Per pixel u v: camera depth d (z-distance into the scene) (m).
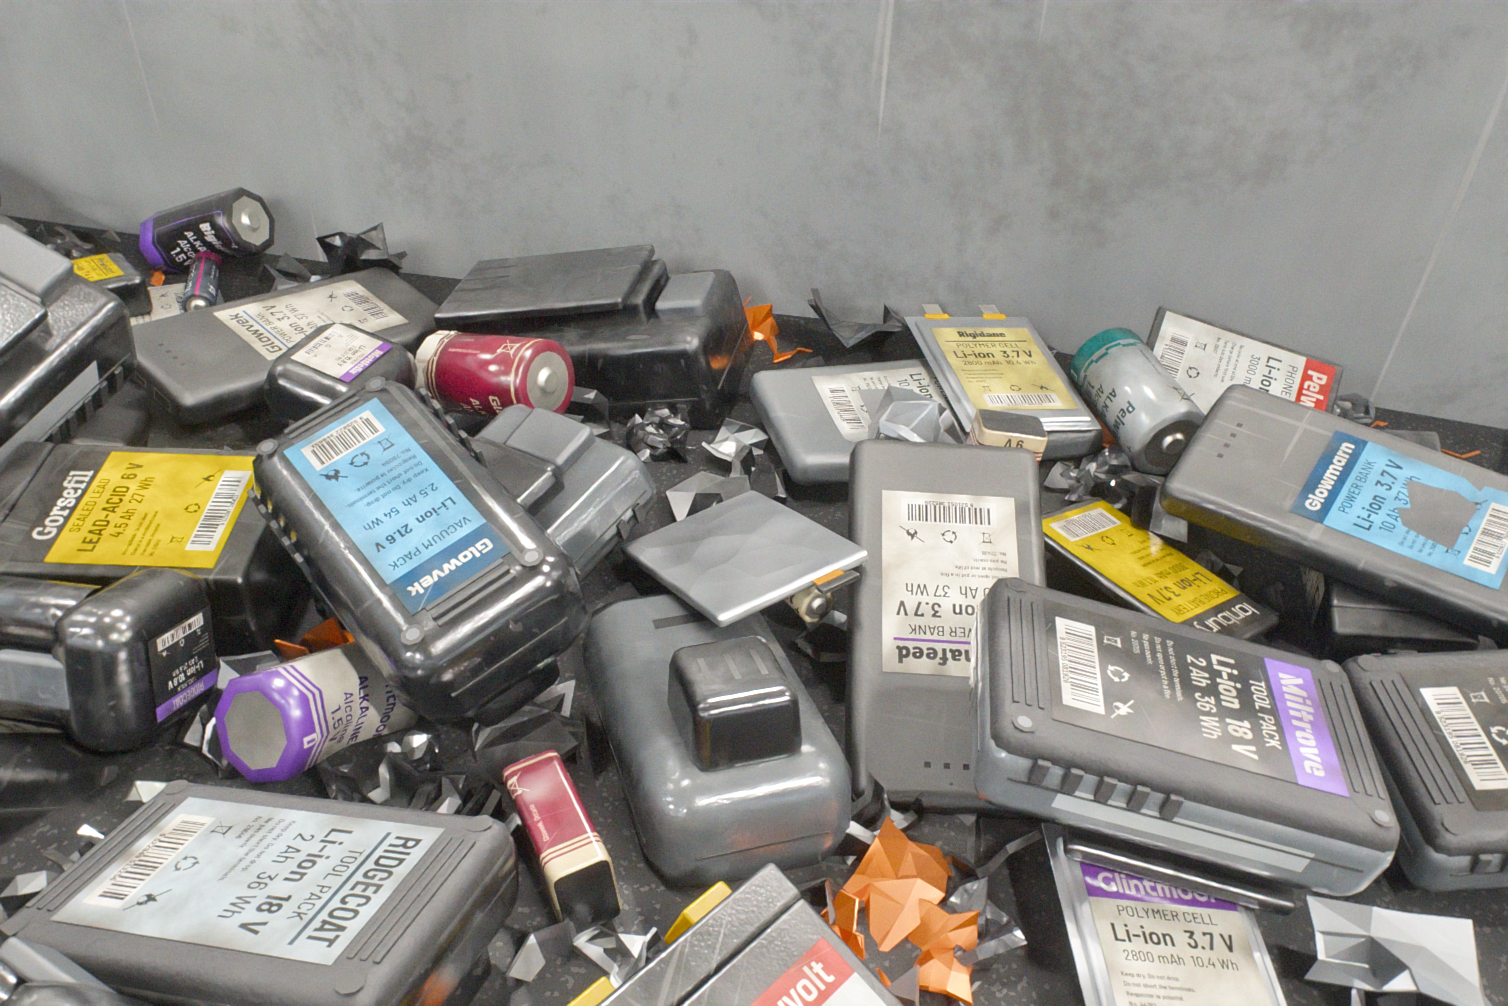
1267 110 0.582
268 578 0.481
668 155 0.652
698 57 0.618
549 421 0.526
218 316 0.621
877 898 0.404
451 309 0.614
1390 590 0.483
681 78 0.626
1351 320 0.637
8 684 0.416
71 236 0.721
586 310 0.596
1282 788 0.373
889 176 0.637
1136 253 0.637
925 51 0.595
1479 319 0.624
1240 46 0.568
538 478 0.488
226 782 0.437
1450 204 0.593
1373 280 0.622
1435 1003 0.398
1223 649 0.417
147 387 0.584
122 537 0.471
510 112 0.655
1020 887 0.416
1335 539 0.491
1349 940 0.392
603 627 0.472
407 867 0.354
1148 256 0.637
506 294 0.617
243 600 0.463
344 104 0.669
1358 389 0.660
